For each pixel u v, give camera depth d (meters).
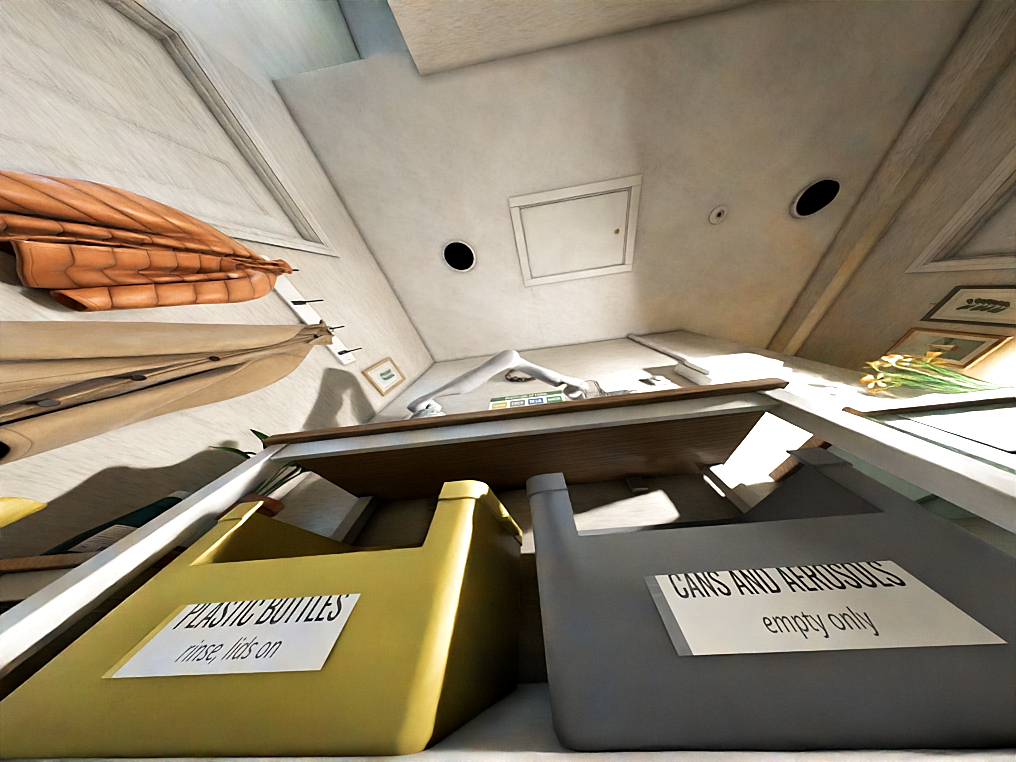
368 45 1.911
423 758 0.127
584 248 1.525
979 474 0.209
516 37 0.936
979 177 1.092
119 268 0.485
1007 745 0.111
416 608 0.189
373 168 1.235
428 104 1.093
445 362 2.066
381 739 0.135
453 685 0.166
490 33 0.907
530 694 0.251
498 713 0.195
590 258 1.567
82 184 0.440
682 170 1.279
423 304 1.745
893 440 0.257
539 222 1.421
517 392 1.240
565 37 0.964
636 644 0.157
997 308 1.113
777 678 0.136
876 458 0.264
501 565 0.315
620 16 0.916
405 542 0.539
